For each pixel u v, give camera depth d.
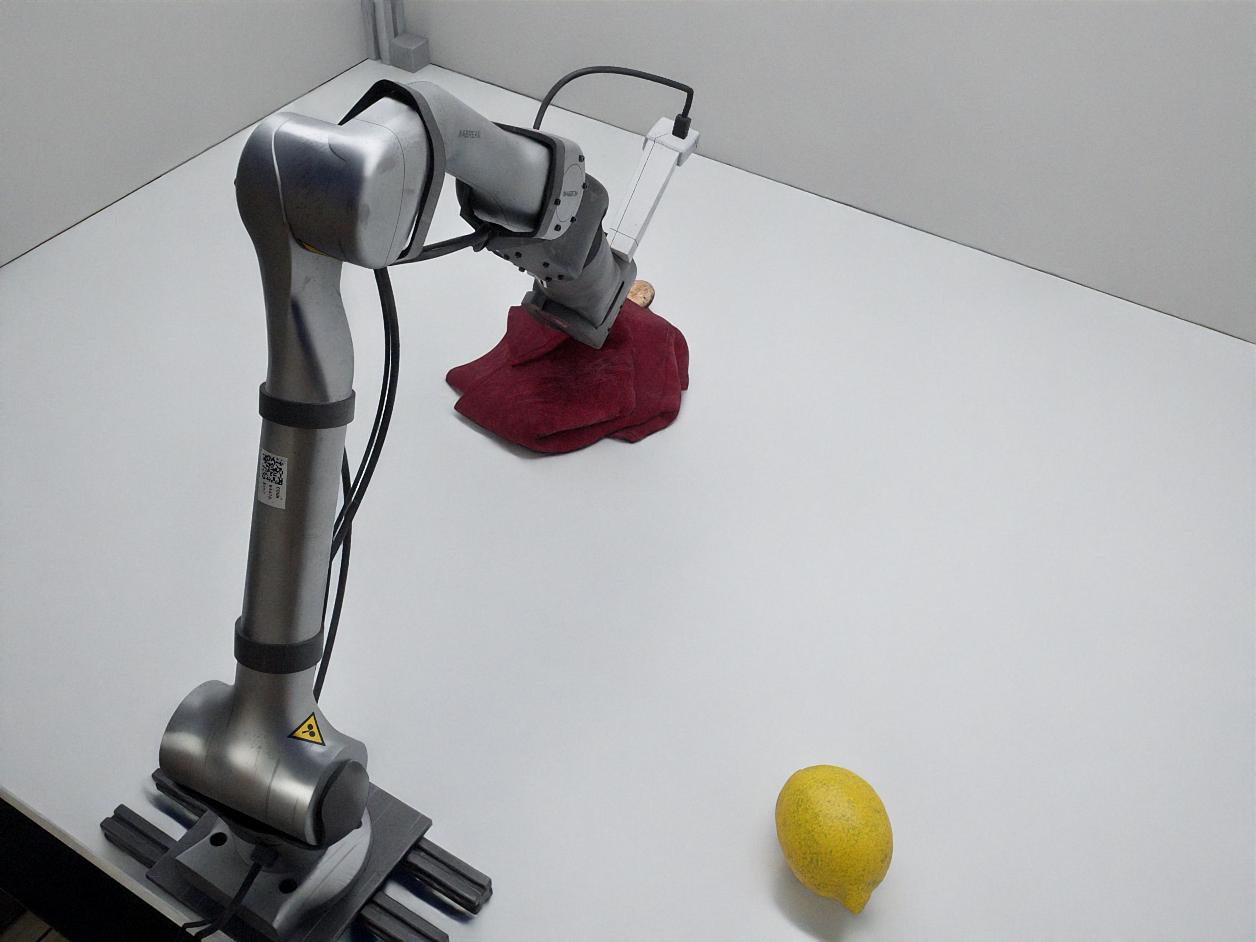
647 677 0.972
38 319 1.267
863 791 0.830
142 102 1.405
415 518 1.085
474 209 0.832
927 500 1.123
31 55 1.263
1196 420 1.215
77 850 0.871
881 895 0.848
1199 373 1.268
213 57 1.467
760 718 0.948
